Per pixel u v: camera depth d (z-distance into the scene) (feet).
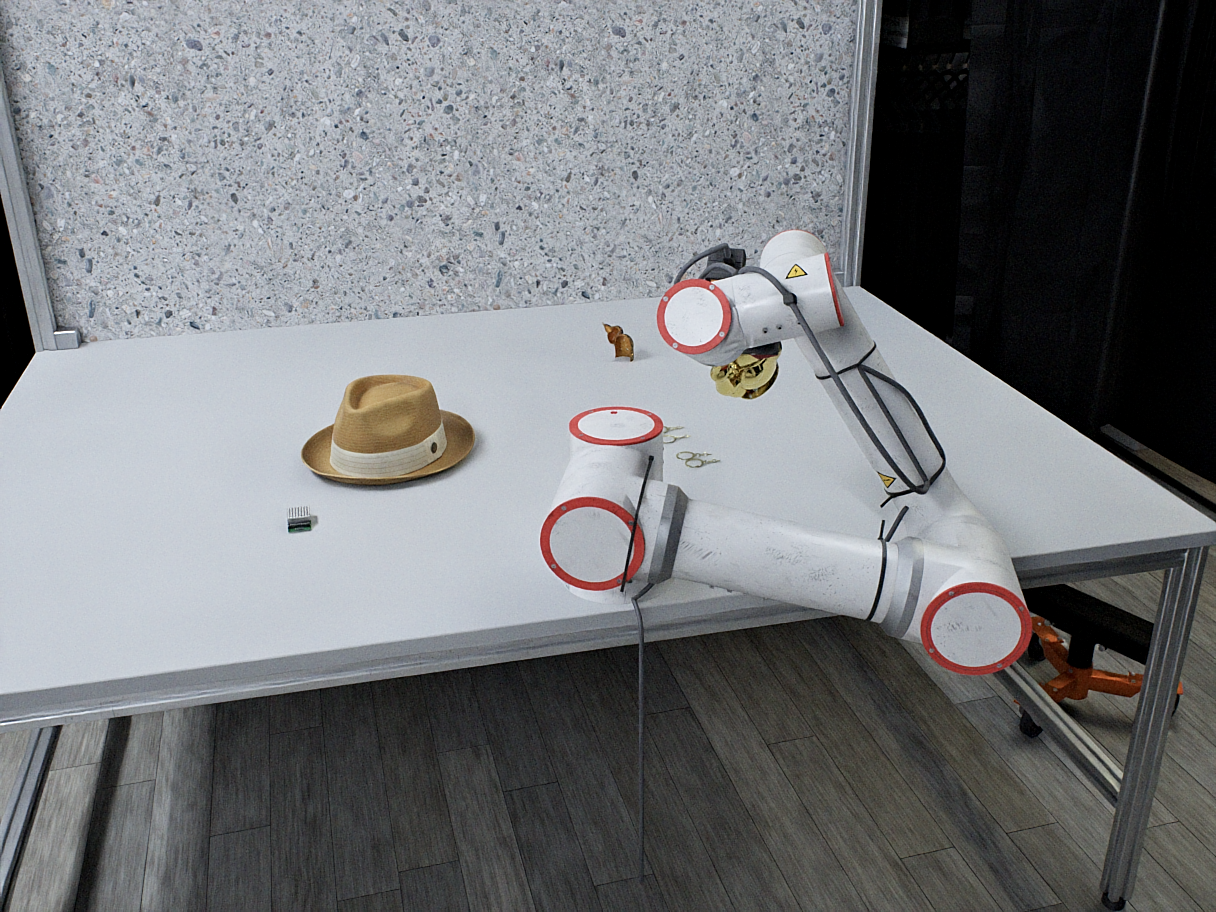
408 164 7.947
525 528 5.456
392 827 6.980
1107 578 9.506
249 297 8.054
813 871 6.628
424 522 5.519
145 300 7.904
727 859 6.719
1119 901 6.323
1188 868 6.623
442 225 8.163
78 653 4.559
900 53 10.988
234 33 7.388
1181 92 8.070
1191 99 8.023
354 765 7.494
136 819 7.062
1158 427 11.029
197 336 8.012
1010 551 5.218
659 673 8.372
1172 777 7.319
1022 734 7.714
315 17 7.458
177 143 7.564
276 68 7.523
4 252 9.488
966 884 6.529
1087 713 7.910
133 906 6.440
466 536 5.391
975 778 7.327
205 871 6.671
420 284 8.291
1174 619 5.588
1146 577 9.514
